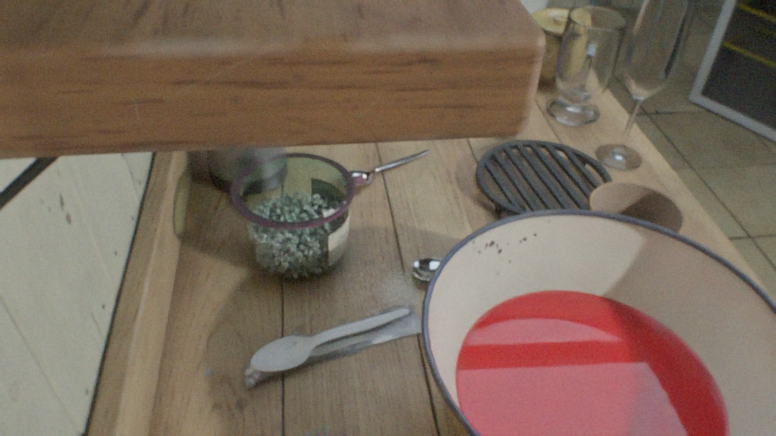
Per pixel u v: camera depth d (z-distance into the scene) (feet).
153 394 1.623
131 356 1.466
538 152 2.492
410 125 0.373
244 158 2.179
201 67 0.330
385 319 1.861
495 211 2.273
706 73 8.565
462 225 2.220
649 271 1.752
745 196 7.316
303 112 0.357
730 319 1.607
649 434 1.477
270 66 0.335
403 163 2.498
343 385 1.691
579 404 1.532
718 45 8.271
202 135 0.358
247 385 1.648
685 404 1.543
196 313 1.863
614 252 1.778
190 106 0.344
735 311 1.597
